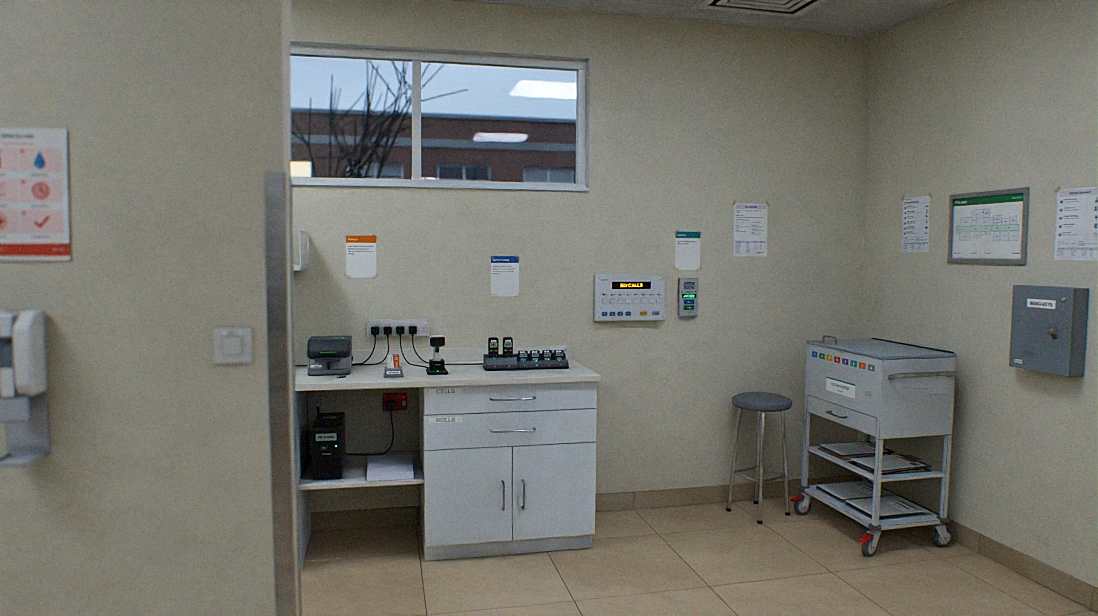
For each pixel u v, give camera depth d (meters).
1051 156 2.965
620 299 3.850
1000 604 2.844
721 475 4.105
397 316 3.657
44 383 1.573
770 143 4.030
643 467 3.999
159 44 1.609
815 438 4.220
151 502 1.673
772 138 4.030
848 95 4.115
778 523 3.777
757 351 4.100
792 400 4.170
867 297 4.183
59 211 1.584
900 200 3.896
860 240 4.195
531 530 3.337
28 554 1.620
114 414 1.642
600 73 3.794
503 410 3.270
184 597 1.703
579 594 2.982
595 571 3.203
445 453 3.226
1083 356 2.819
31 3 1.545
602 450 3.940
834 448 3.772
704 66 3.915
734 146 3.984
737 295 4.049
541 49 3.719
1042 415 3.022
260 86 1.663
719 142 3.964
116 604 1.670
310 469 3.363
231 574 1.723
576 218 3.820
